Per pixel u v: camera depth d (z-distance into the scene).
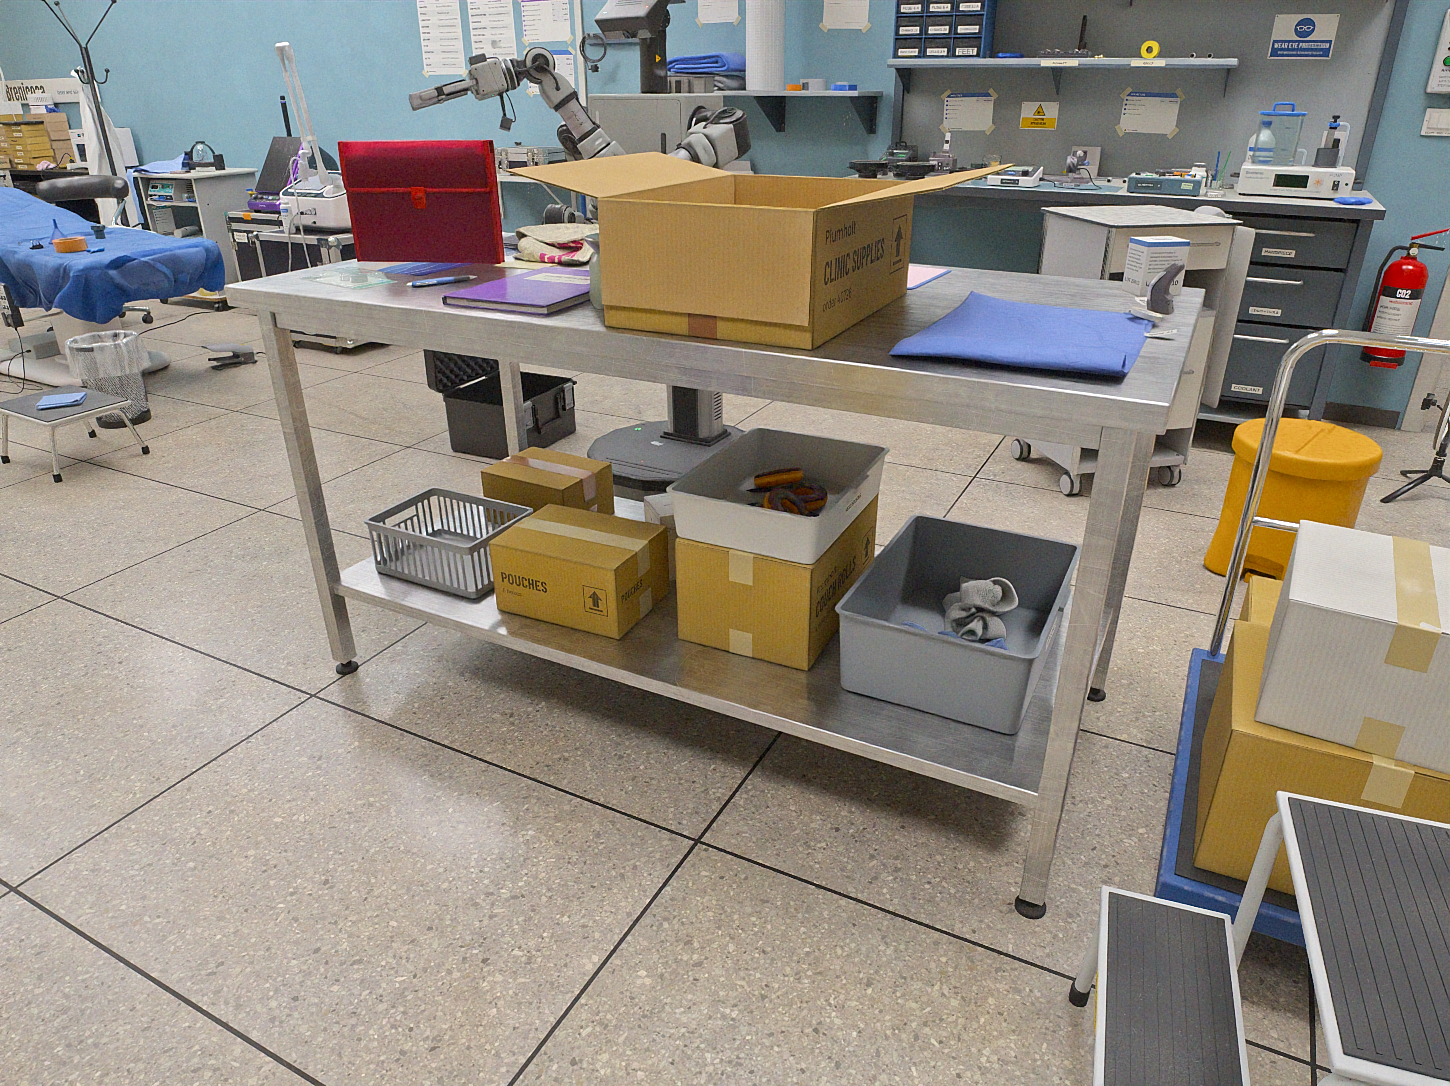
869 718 1.660
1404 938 0.960
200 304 6.022
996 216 4.173
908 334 1.429
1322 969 0.933
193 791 1.844
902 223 1.607
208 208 5.635
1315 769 1.289
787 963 1.483
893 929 1.542
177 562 2.737
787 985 1.446
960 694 1.620
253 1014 1.396
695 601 1.841
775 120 4.389
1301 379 3.300
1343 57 3.365
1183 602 2.509
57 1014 1.390
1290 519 2.452
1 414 4.006
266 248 4.768
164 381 4.436
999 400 1.212
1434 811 1.238
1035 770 1.532
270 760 1.930
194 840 1.723
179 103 6.227
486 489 2.364
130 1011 1.397
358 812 1.793
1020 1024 1.381
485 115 5.174
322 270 1.954
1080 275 2.937
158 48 6.118
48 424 3.221
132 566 2.716
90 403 3.403
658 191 1.538
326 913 1.571
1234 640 1.532
